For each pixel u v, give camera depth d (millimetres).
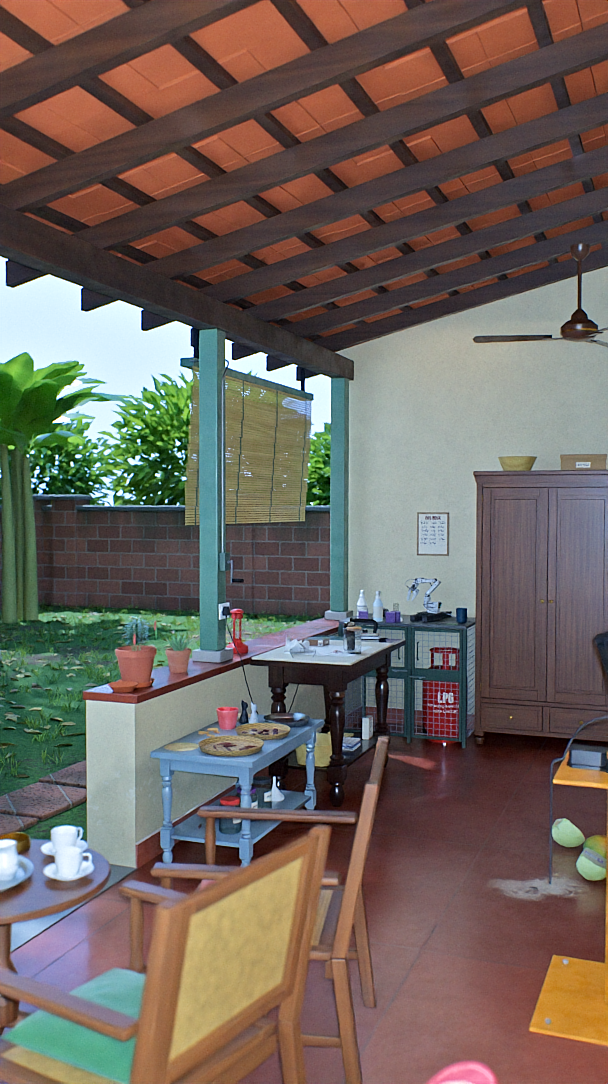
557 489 6552
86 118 3485
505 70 3683
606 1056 2954
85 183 3662
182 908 1878
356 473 7557
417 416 7375
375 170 4476
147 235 4278
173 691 4793
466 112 3778
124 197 4108
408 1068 2889
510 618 6693
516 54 3704
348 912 2690
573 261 6508
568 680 6573
